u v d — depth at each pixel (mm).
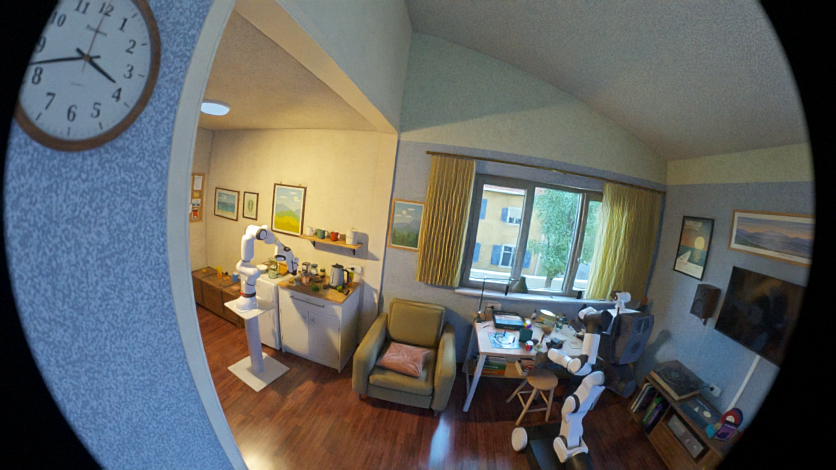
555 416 1555
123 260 278
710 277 1153
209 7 349
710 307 1007
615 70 1384
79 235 185
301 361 2139
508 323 2008
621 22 952
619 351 913
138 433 195
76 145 155
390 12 1551
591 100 1962
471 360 2296
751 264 727
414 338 2128
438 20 1977
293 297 2091
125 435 160
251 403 1407
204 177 2791
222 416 471
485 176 2367
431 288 2421
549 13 1270
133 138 281
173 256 397
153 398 276
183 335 404
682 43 732
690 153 1486
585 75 1678
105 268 236
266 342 2189
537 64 1943
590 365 955
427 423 1582
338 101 1573
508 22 1589
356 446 1270
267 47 834
